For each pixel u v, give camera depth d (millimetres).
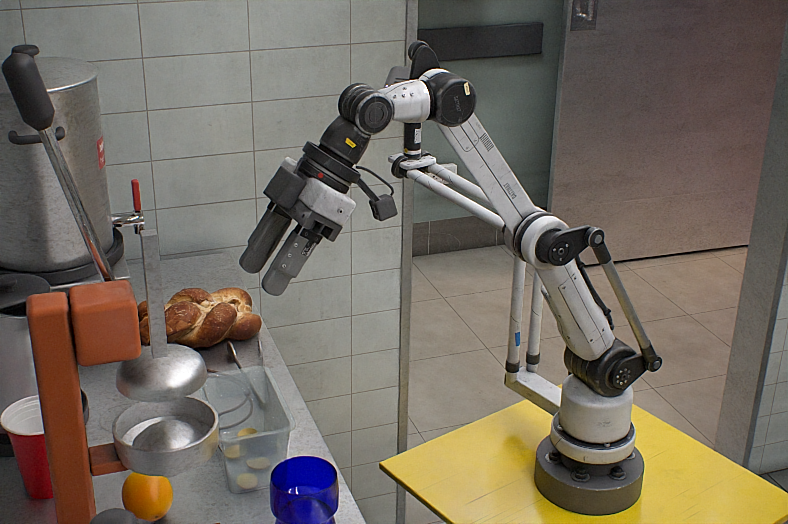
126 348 1090
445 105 1176
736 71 4056
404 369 2431
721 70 4034
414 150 1725
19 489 1436
